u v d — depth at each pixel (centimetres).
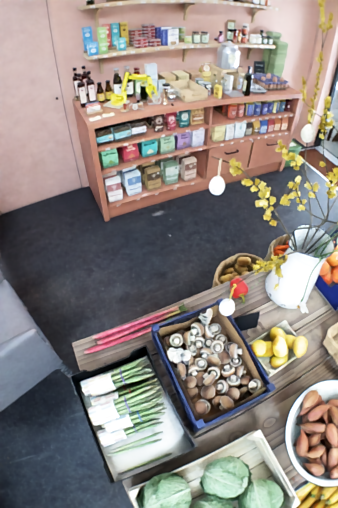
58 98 217.3
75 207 276.9
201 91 207.6
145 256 238.2
